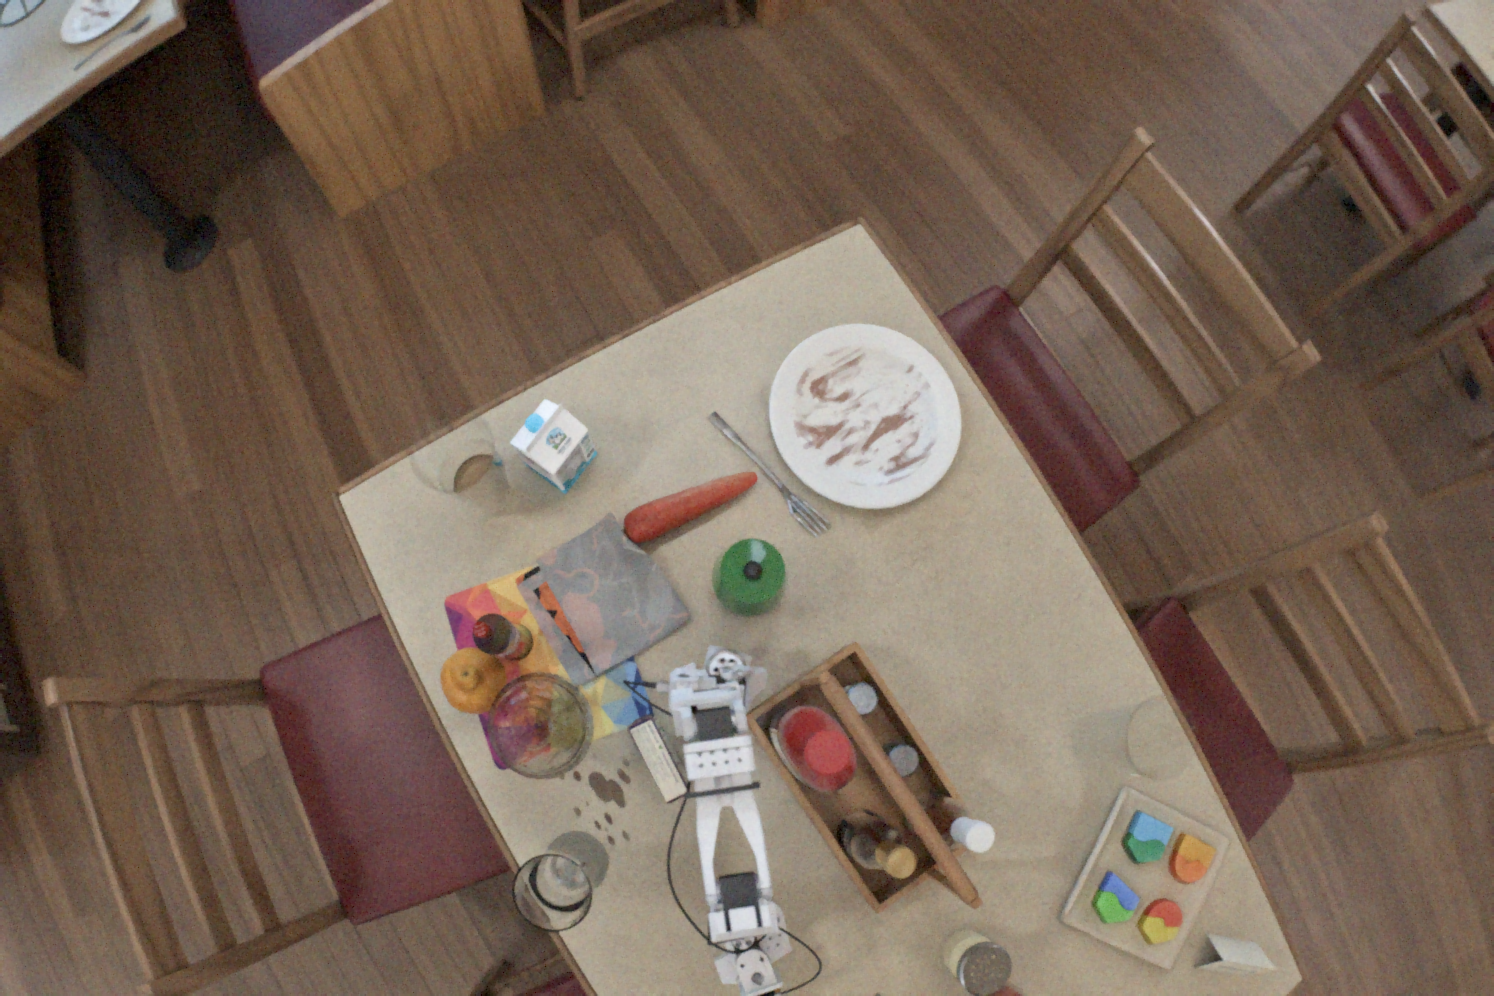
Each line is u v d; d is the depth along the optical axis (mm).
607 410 928
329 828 1073
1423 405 1823
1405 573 1693
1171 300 1045
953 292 1831
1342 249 1940
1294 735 1588
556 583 870
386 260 1816
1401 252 1465
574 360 943
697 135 1923
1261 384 961
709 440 923
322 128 1556
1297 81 2119
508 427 920
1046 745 846
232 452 1689
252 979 1398
